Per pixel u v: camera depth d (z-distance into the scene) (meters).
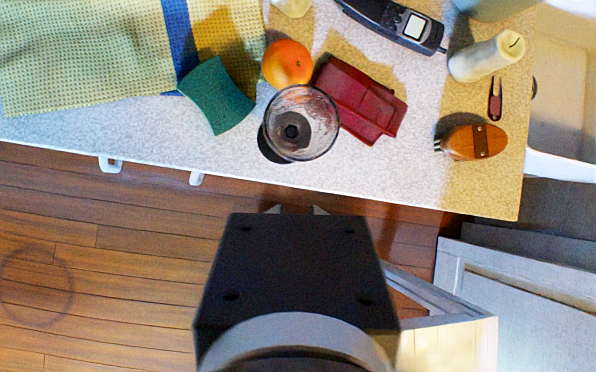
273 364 0.104
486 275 1.253
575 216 1.092
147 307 1.404
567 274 0.918
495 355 0.683
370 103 0.562
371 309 0.146
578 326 0.863
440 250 1.527
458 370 0.672
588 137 1.021
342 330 0.129
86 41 0.520
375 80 0.585
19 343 1.333
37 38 0.512
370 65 0.584
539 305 1.000
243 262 0.171
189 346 1.425
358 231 0.196
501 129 0.571
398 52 0.590
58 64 0.514
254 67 0.555
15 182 1.336
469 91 0.608
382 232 1.535
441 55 0.601
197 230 1.430
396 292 1.543
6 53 0.503
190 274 1.426
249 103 0.528
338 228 0.198
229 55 0.551
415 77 0.594
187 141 0.544
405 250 1.549
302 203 1.488
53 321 1.353
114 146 0.530
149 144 0.536
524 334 1.035
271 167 0.561
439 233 1.571
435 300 0.829
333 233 0.194
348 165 0.578
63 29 0.517
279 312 0.144
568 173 0.854
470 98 0.608
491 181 0.613
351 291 0.155
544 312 0.977
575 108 1.046
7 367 1.325
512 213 0.619
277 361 0.105
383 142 0.586
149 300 1.405
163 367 1.411
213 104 0.519
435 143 0.599
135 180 1.399
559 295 0.943
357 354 0.123
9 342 1.327
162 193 1.412
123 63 0.529
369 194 0.583
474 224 1.505
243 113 0.527
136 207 1.399
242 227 0.195
